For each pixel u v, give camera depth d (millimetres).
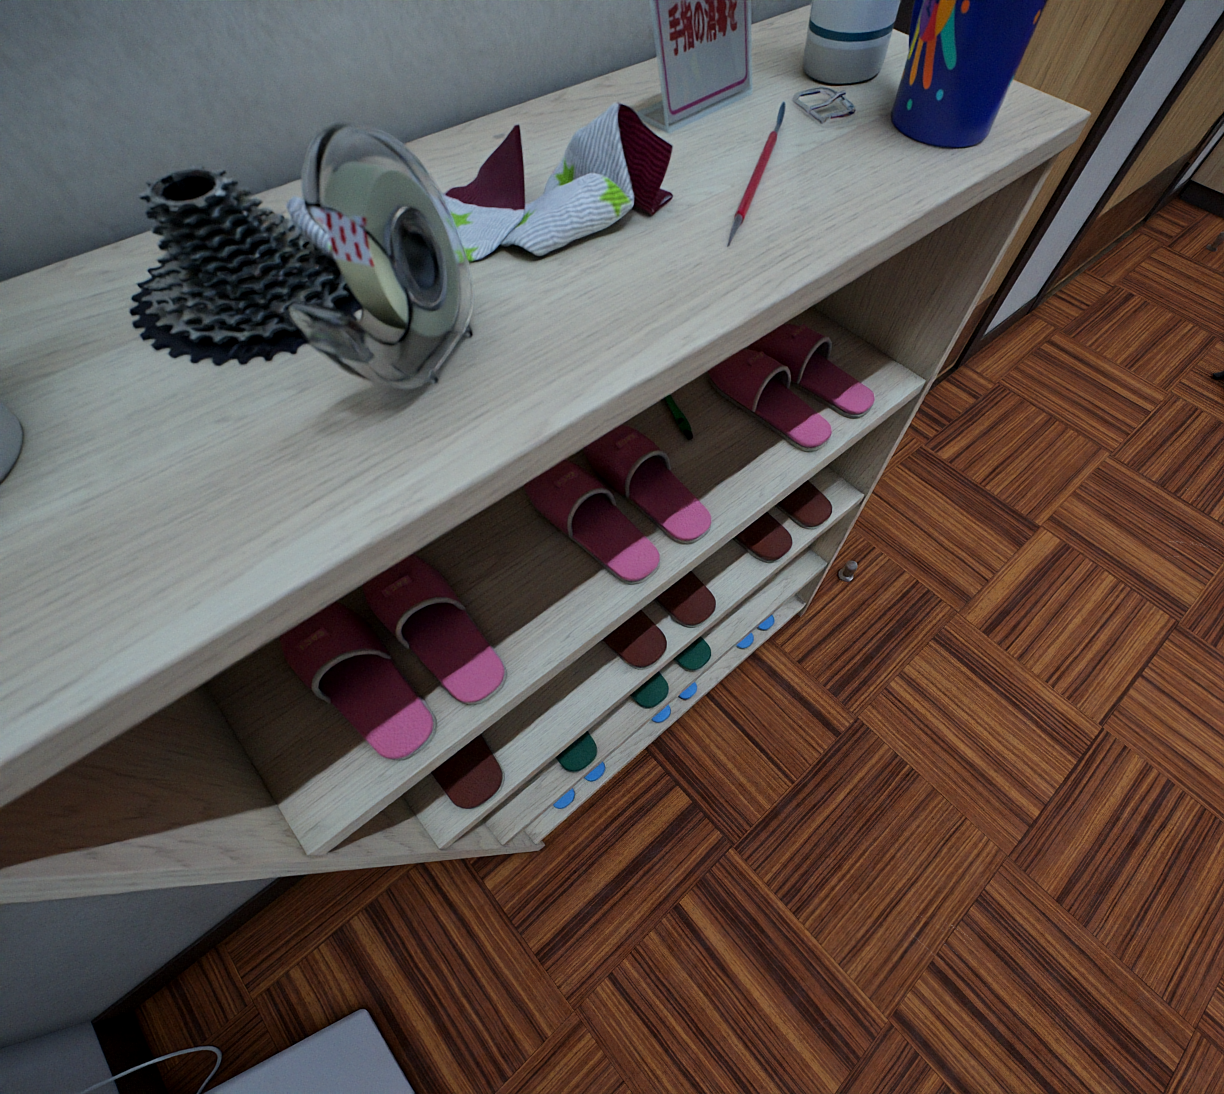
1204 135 1665
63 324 232
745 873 936
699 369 254
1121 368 1560
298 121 279
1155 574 1246
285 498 197
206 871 272
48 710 160
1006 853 966
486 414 218
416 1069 803
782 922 905
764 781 1006
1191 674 1136
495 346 236
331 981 846
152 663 167
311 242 234
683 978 865
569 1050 819
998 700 1095
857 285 551
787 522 724
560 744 582
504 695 396
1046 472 1372
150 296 234
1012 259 1229
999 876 949
